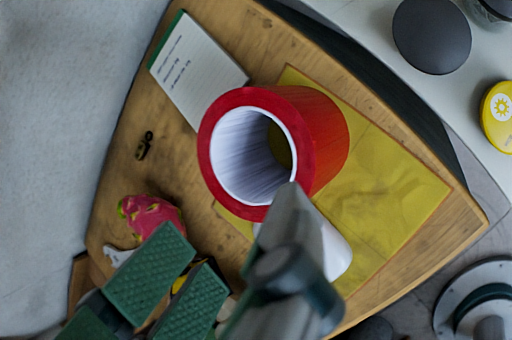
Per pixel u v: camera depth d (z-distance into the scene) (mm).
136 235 432
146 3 370
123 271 140
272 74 339
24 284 625
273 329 70
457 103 257
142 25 399
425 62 193
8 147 350
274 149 360
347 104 302
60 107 391
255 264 94
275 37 325
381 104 285
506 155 236
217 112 265
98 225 645
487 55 224
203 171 289
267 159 349
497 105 210
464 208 259
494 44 215
